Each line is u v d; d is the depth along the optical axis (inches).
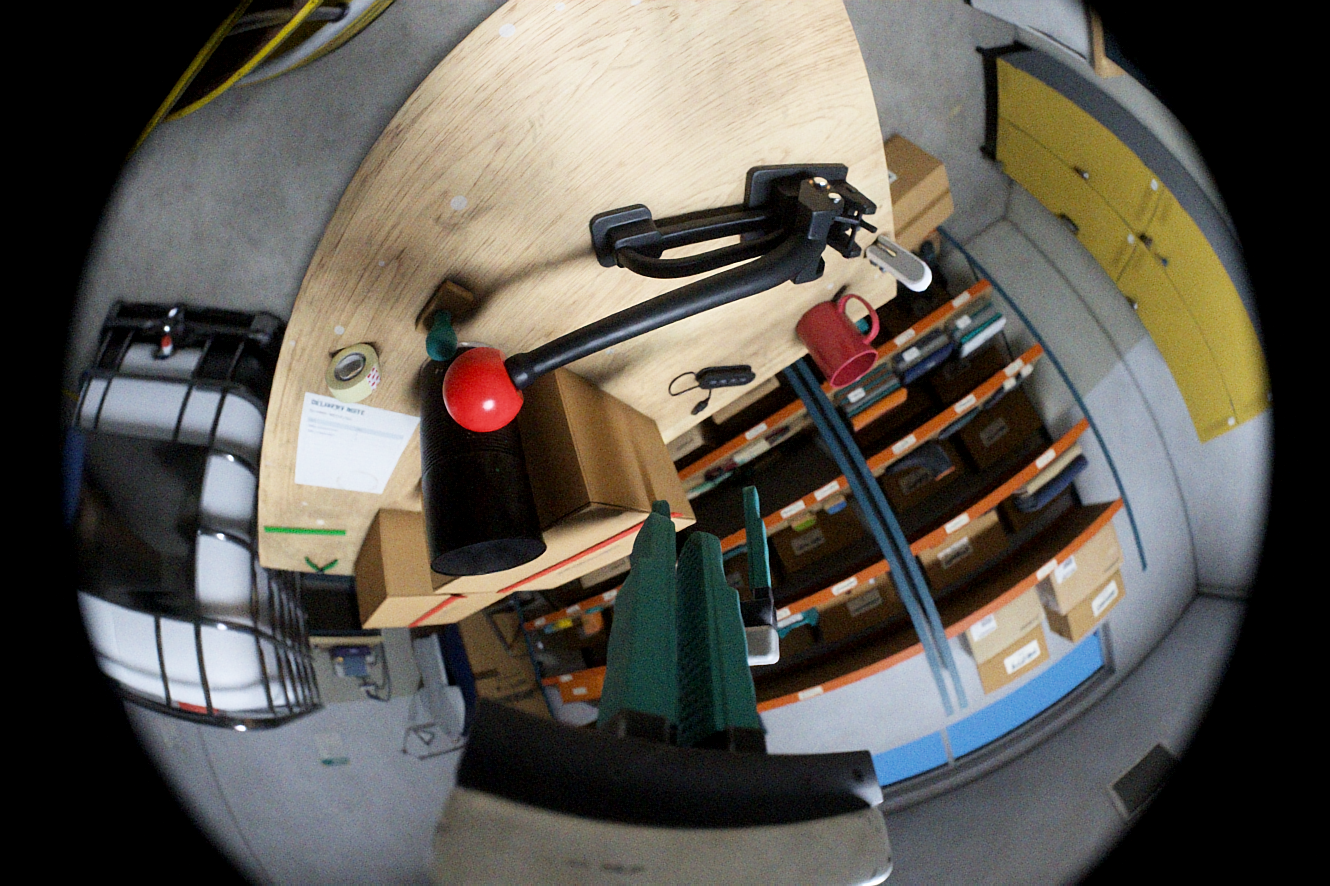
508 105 6.47
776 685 62.67
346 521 19.71
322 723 48.22
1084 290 43.11
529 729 2.22
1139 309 21.10
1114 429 39.23
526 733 2.18
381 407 13.58
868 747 54.83
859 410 57.87
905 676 56.23
